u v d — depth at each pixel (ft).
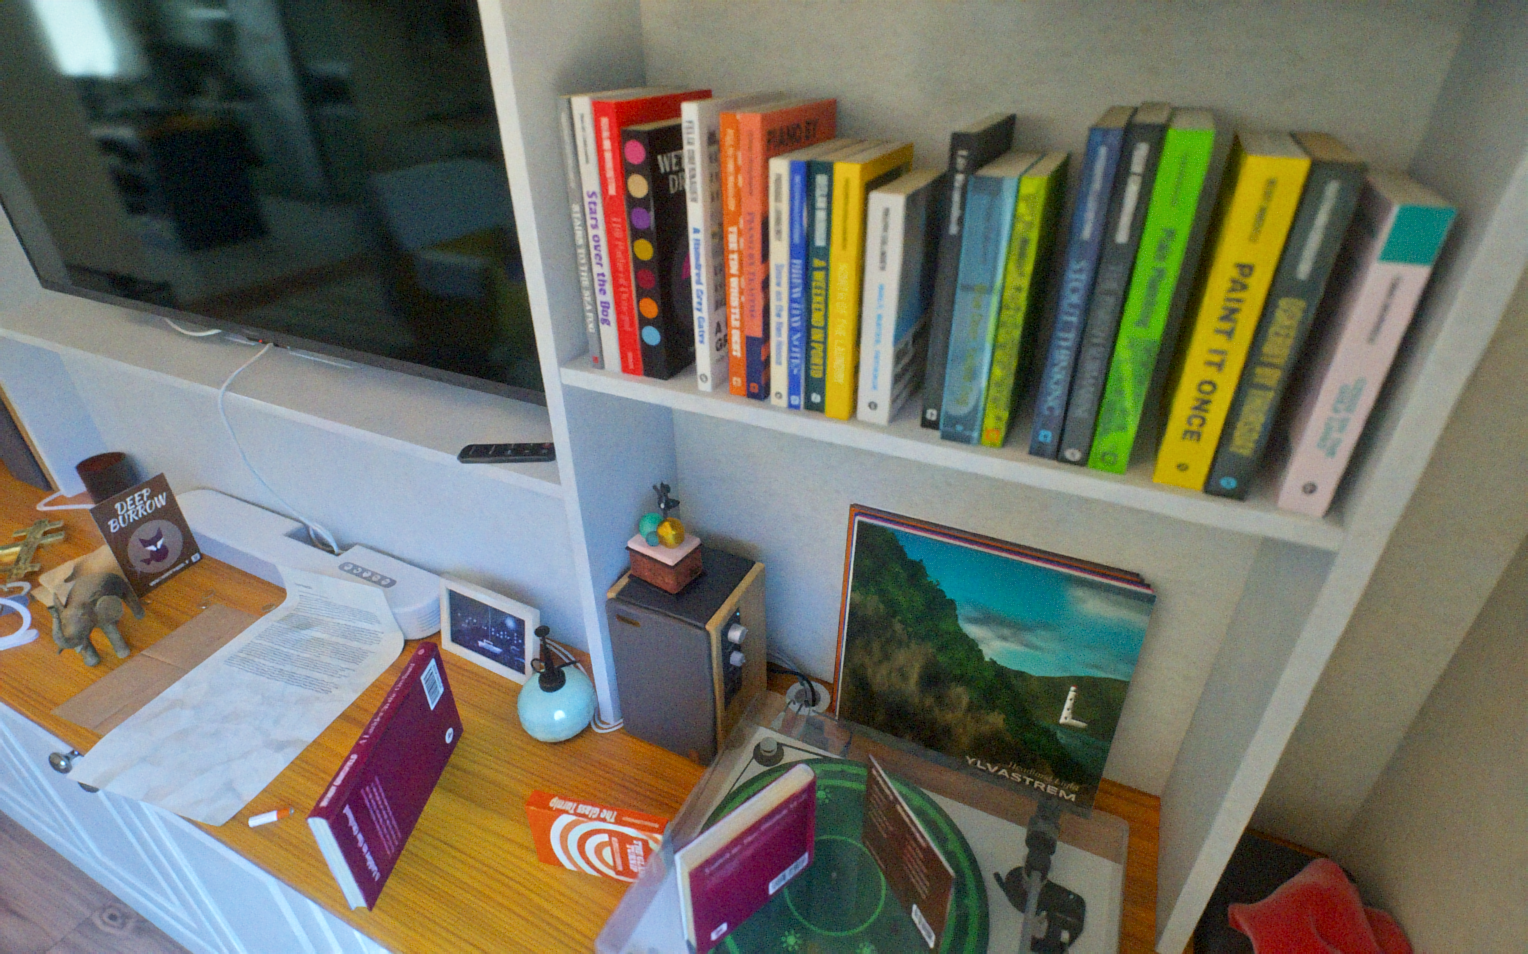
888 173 1.966
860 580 2.939
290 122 2.840
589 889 2.665
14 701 3.420
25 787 4.756
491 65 2.031
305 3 2.551
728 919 2.144
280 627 3.814
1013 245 1.715
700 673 2.810
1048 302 2.300
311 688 3.479
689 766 3.106
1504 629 2.038
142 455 4.854
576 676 3.239
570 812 2.567
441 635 3.666
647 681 2.982
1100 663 2.629
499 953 2.481
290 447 4.005
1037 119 2.090
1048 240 1.911
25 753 4.225
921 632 2.905
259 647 3.692
